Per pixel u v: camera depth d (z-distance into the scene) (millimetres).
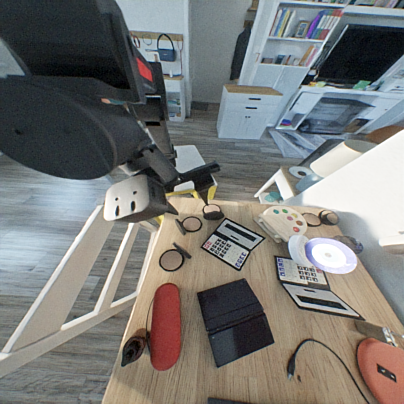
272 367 259
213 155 1981
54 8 69
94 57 85
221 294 320
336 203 516
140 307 307
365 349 271
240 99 1811
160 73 249
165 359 237
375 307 329
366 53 1845
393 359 259
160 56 2043
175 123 2709
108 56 85
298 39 1731
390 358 260
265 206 526
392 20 1682
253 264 381
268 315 309
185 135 2372
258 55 1911
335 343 284
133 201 105
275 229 401
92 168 84
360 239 426
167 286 311
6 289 832
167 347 246
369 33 1690
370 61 1912
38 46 78
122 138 86
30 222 1134
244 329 271
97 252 348
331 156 607
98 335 722
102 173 87
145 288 331
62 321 262
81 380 625
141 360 256
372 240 397
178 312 284
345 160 564
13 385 607
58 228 1111
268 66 1972
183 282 344
